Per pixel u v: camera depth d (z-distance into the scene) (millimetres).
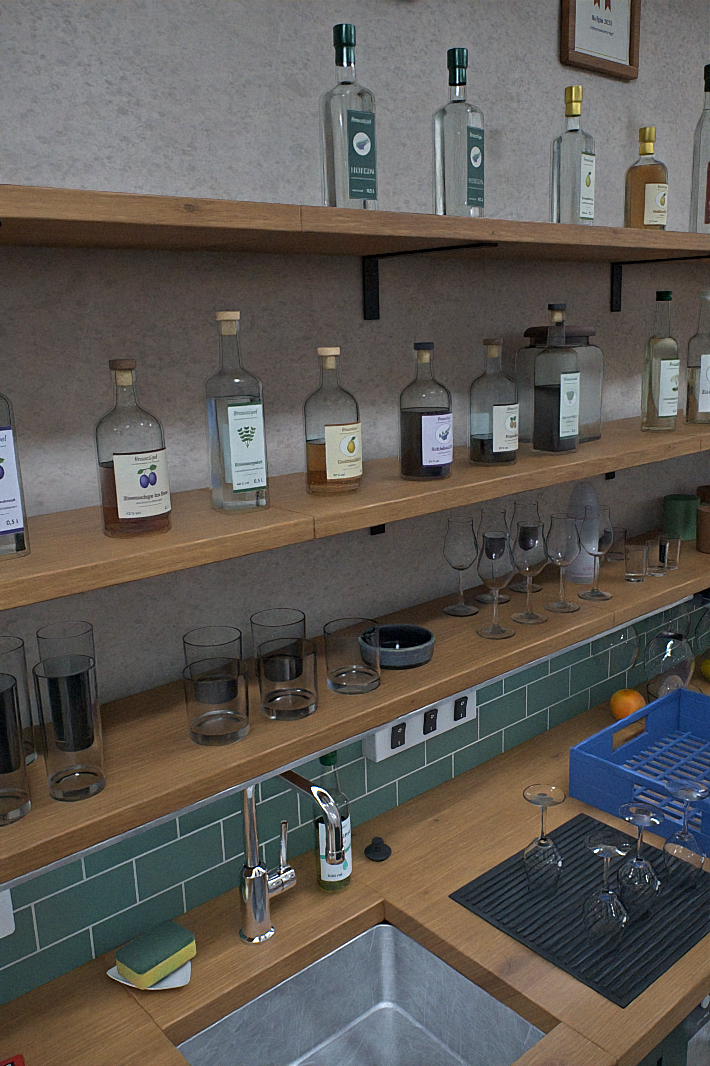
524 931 1316
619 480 2002
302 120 1313
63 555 936
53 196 824
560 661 1944
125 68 1130
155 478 995
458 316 1588
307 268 1359
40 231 916
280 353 1351
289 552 1421
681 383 2109
